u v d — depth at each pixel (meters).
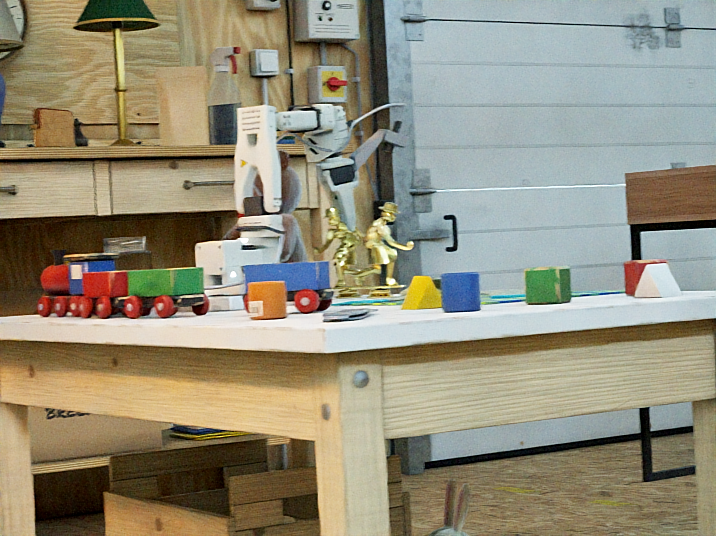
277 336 1.644
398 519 2.237
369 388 1.632
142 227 4.446
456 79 4.936
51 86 4.304
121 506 2.355
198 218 4.535
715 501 1.898
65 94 4.324
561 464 4.823
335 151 2.448
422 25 4.868
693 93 5.434
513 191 5.044
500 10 5.024
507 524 3.851
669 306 1.800
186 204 3.880
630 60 5.293
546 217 5.108
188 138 4.051
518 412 1.738
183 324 1.819
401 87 4.777
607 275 5.231
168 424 4.476
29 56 4.274
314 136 2.459
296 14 4.682
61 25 4.322
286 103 4.686
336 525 1.629
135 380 2.001
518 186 5.054
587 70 5.200
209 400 1.849
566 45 5.156
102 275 2.140
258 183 2.486
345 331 1.583
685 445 5.104
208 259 2.244
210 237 4.553
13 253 4.256
